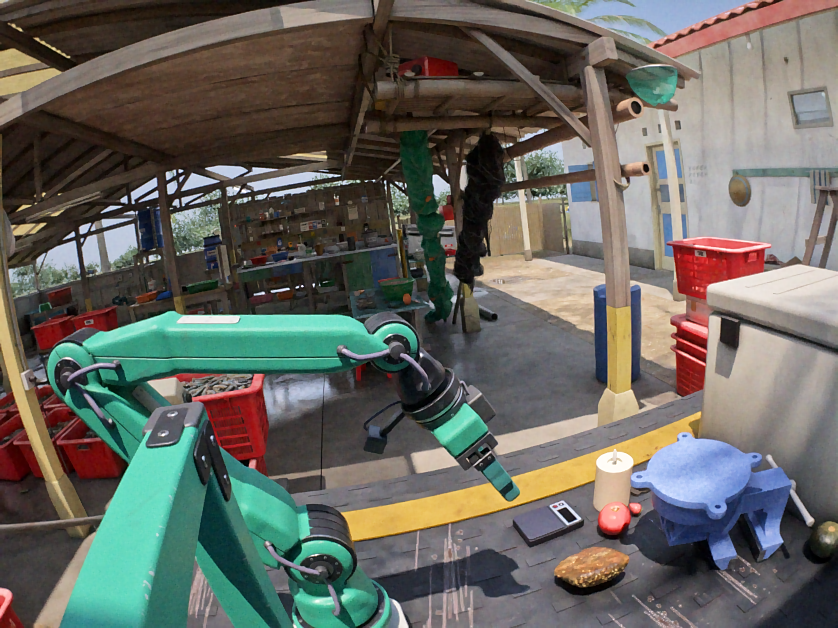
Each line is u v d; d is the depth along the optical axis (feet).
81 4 4.292
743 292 2.340
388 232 23.624
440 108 8.046
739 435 2.407
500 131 13.837
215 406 5.339
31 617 3.297
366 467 7.966
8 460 6.770
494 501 2.839
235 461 1.561
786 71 10.556
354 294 16.254
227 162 18.043
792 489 1.678
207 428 0.683
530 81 5.916
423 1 5.250
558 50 6.770
